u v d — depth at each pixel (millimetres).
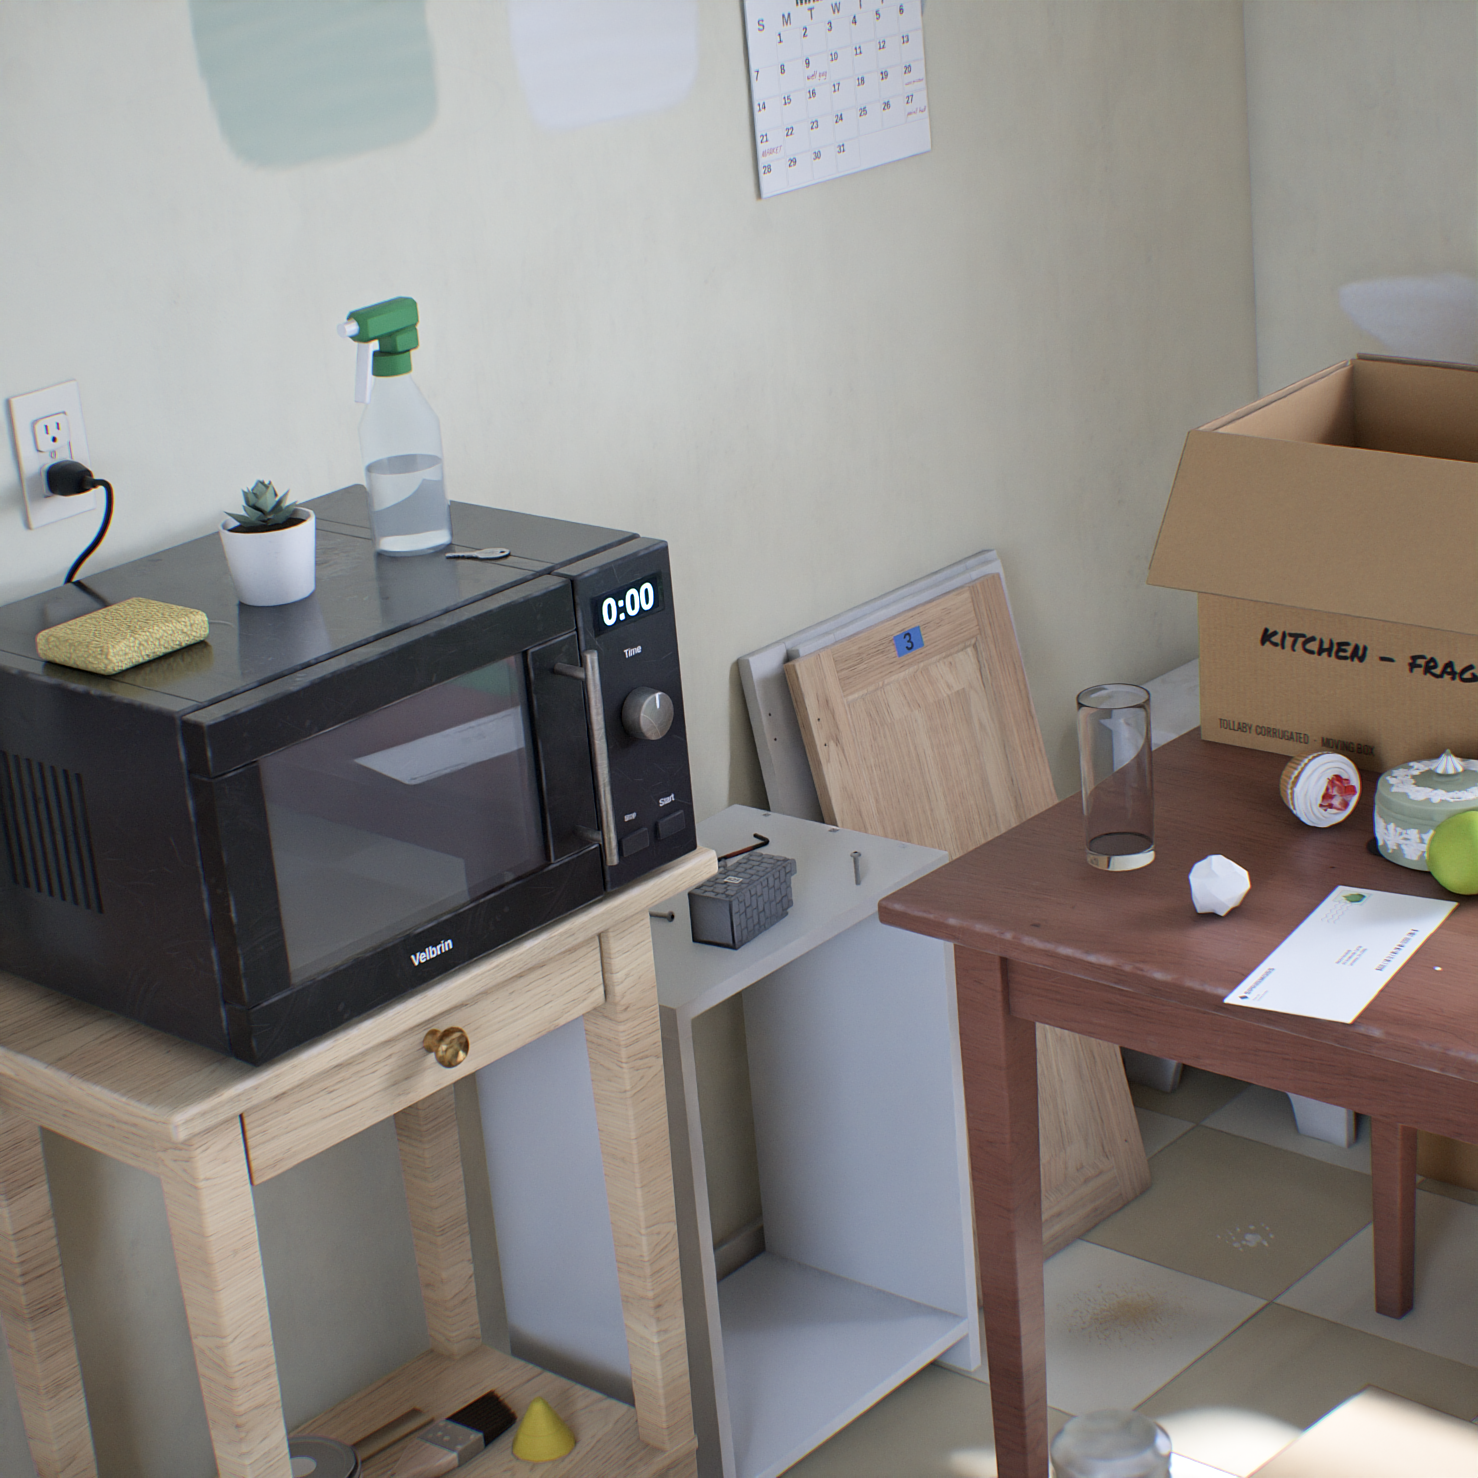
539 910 2542
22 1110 2572
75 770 2385
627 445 3185
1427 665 2811
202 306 2754
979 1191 2799
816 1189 3439
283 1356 3035
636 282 3155
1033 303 3651
